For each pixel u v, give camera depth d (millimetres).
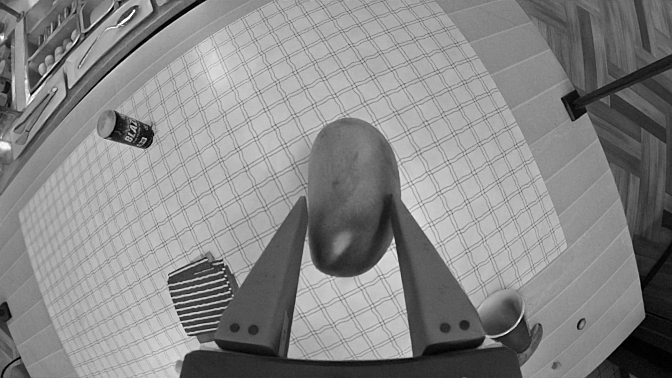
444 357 78
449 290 108
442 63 452
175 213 450
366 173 190
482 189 441
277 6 464
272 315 102
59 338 445
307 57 457
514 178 441
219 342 92
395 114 449
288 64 457
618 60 1363
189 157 454
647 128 1334
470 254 437
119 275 448
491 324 420
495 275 434
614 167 1331
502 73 450
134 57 470
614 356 1103
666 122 1331
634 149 1331
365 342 434
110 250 451
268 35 461
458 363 75
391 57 454
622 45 1368
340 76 454
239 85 458
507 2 457
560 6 1390
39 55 541
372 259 184
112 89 468
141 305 444
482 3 458
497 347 81
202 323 424
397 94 451
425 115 448
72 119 469
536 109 446
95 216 455
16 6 564
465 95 449
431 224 441
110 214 454
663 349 787
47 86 514
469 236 438
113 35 523
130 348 441
